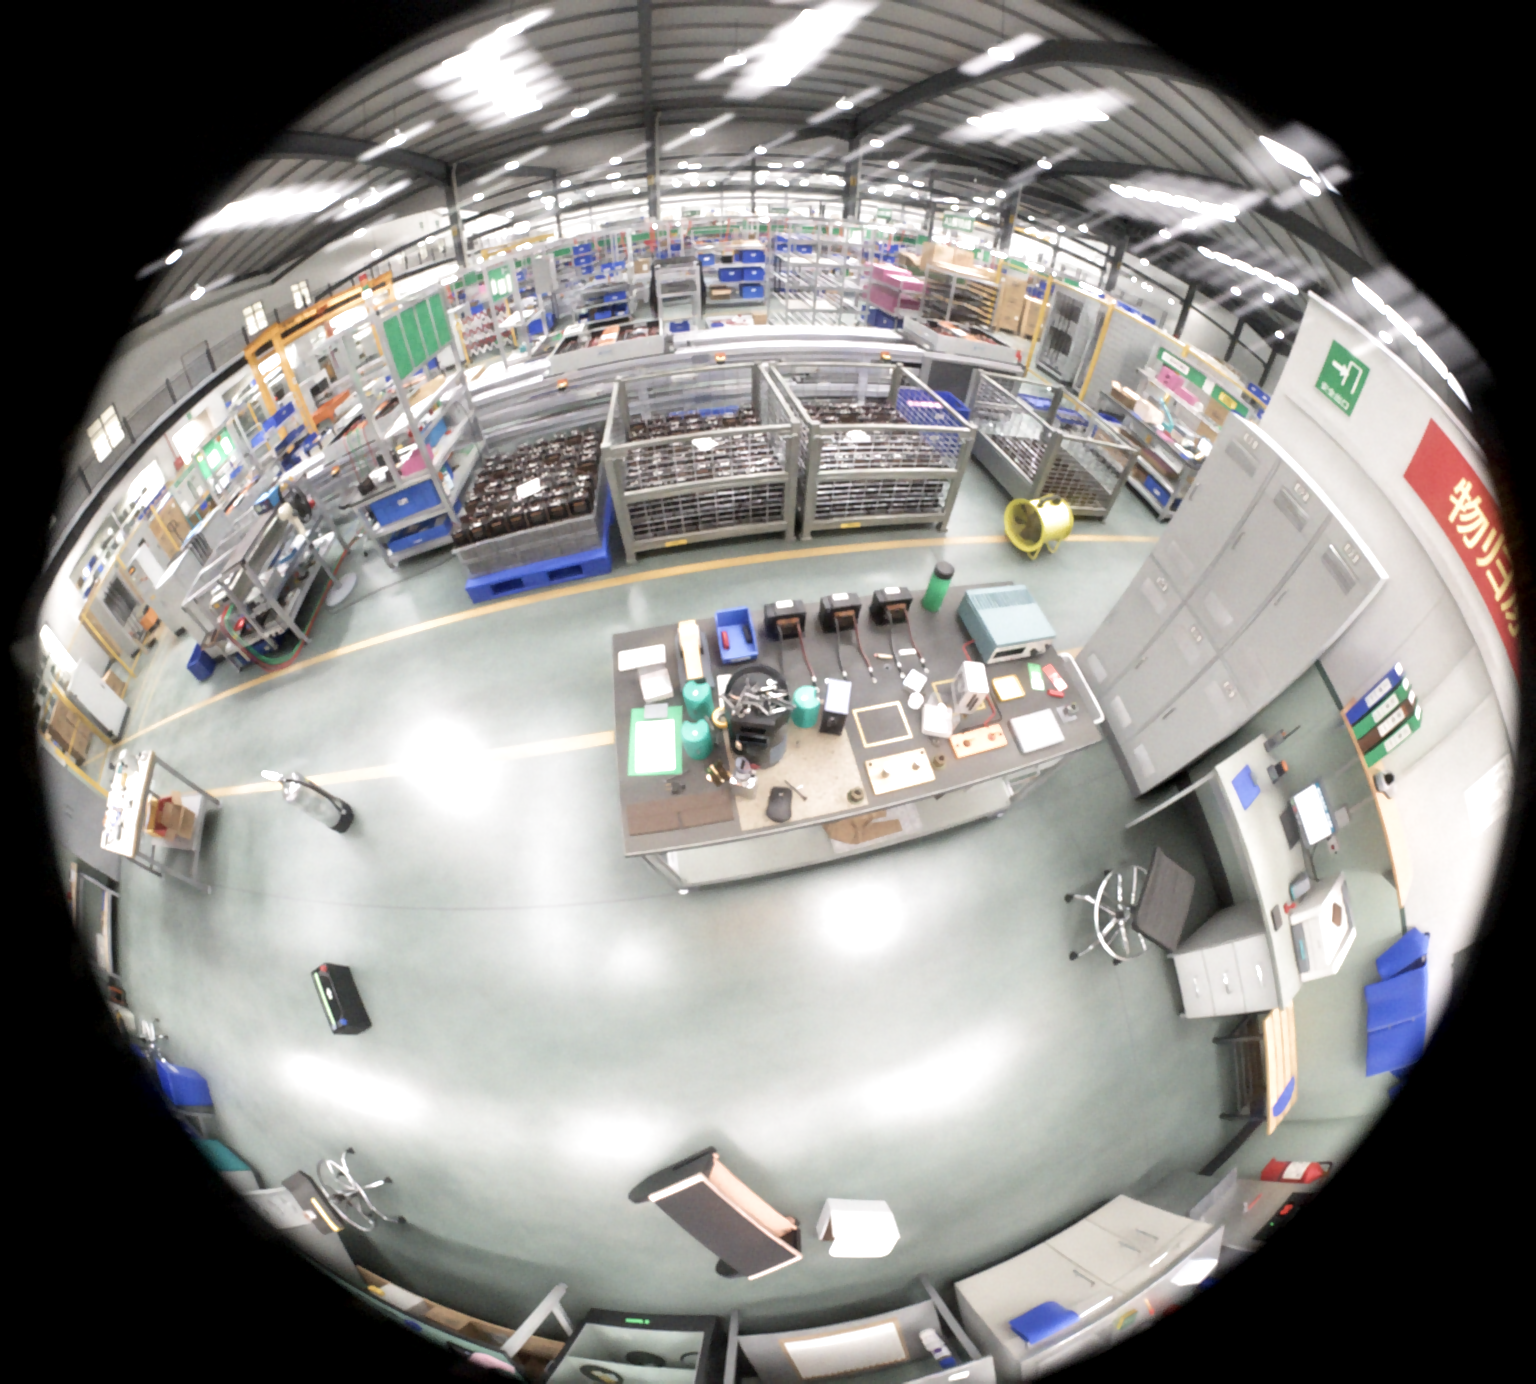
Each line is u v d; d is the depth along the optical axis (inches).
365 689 88.74
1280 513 35.93
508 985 58.47
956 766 50.05
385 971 54.60
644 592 105.86
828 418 119.07
